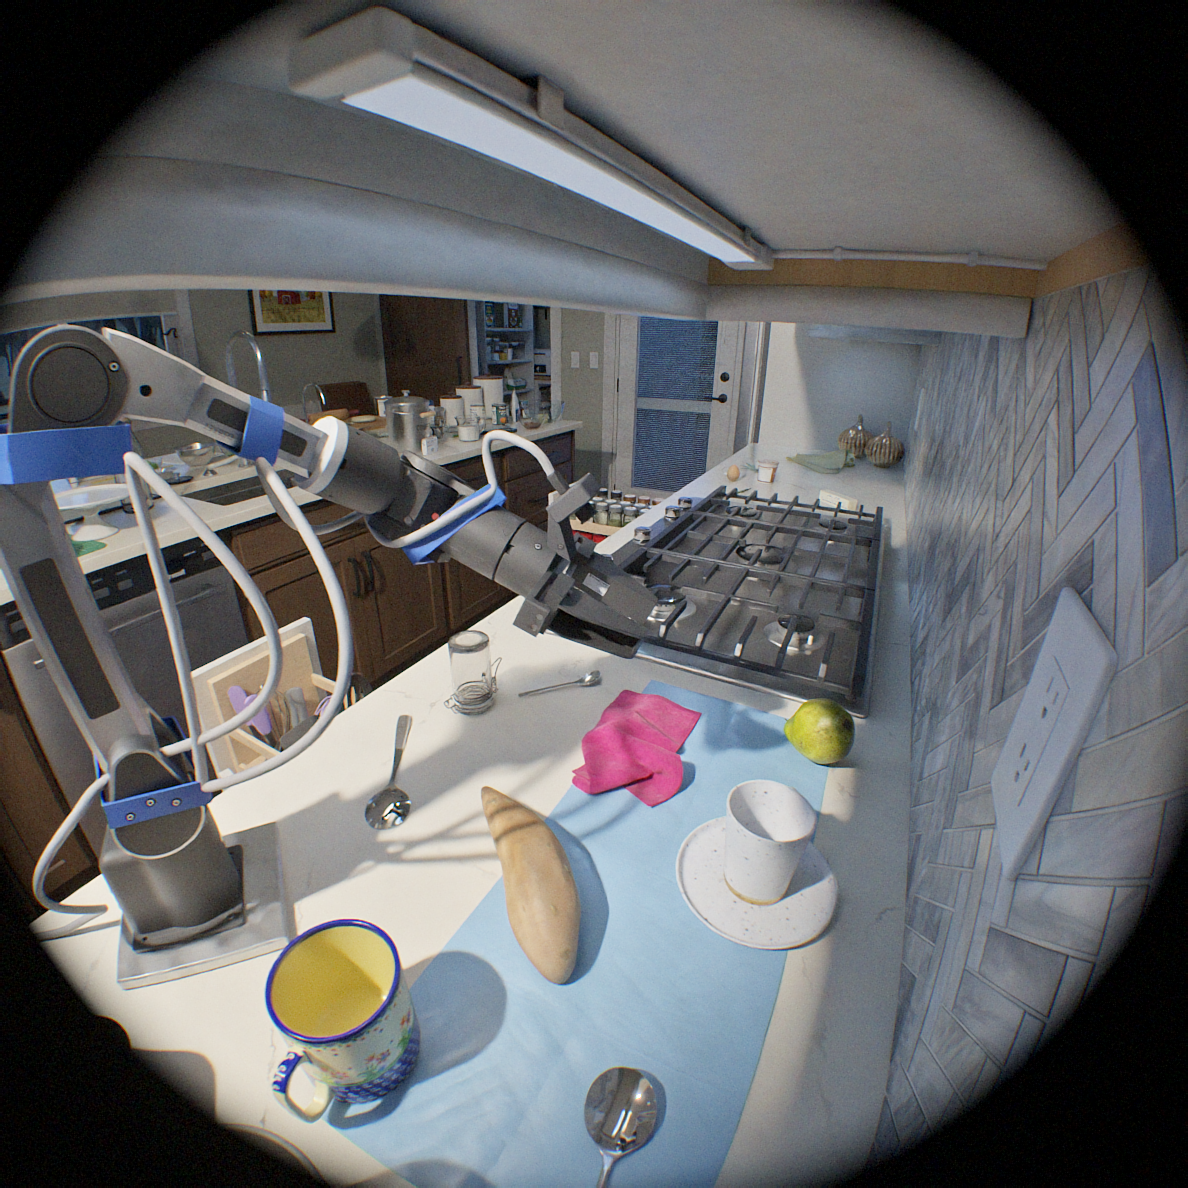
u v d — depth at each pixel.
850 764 0.617
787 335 2.344
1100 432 0.245
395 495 0.437
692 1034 0.360
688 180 0.261
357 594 1.962
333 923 0.344
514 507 2.769
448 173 0.215
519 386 6.644
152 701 1.398
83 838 1.276
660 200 0.250
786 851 0.416
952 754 0.429
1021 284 0.403
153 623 1.371
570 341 4.205
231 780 0.353
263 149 0.148
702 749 0.641
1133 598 0.187
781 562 1.103
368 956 0.360
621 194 0.233
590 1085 0.330
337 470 0.394
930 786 0.479
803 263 0.476
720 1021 0.369
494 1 0.108
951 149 0.182
